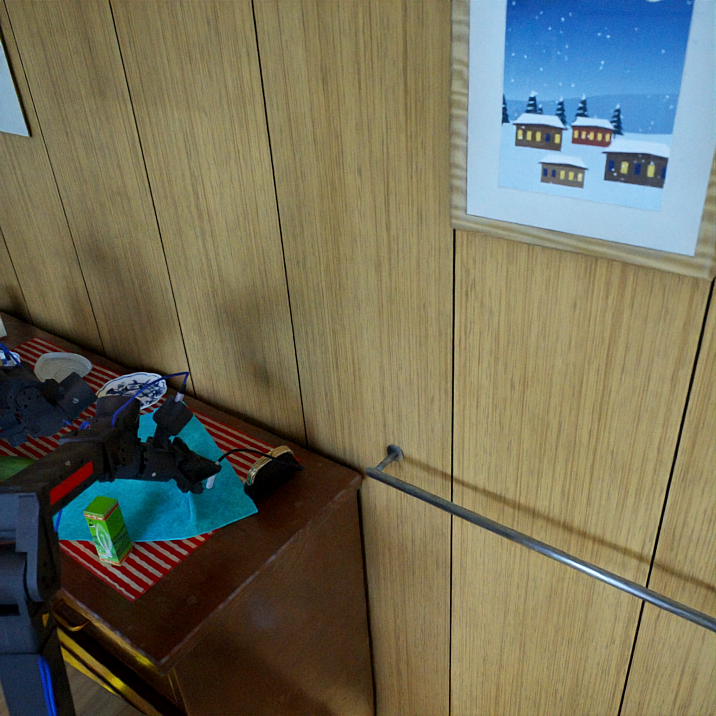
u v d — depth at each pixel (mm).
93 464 905
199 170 1212
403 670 1550
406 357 1113
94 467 908
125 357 1678
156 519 1221
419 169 941
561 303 902
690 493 913
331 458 1357
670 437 894
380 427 1228
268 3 968
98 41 1220
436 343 1062
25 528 723
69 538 1197
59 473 812
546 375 966
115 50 1204
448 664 1432
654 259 779
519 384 1001
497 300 960
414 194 964
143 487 1293
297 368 1296
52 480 793
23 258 1769
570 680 1224
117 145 1322
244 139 1113
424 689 1532
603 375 912
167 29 1107
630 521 991
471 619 1317
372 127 956
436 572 1318
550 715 1303
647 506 963
